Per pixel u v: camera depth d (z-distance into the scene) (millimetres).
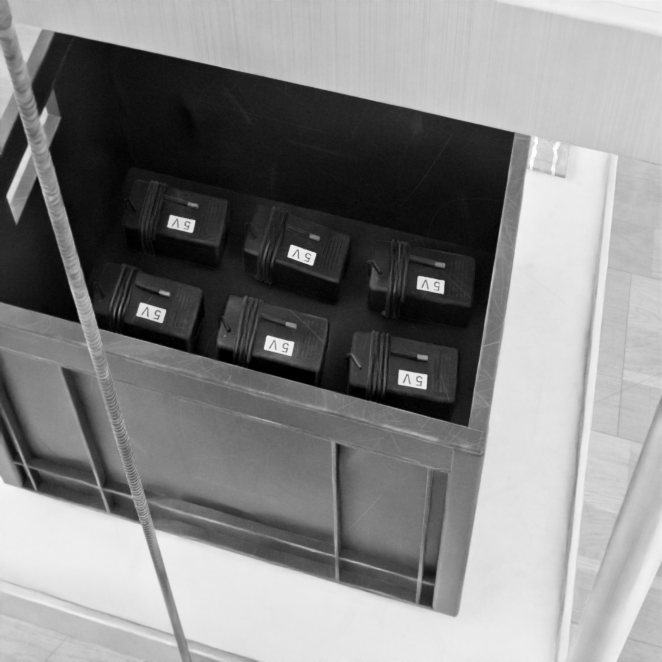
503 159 908
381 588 844
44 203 868
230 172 1014
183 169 1030
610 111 352
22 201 835
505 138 891
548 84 351
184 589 859
